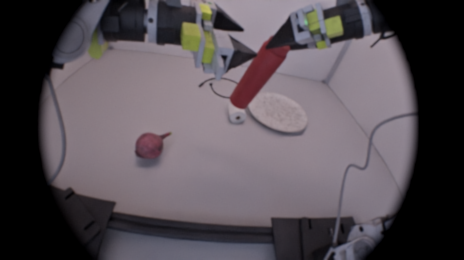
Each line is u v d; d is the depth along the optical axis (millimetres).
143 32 208
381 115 639
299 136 619
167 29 202
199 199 391
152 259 286
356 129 727
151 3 193
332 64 966
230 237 316
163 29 200
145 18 200
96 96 587
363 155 604
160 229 304
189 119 584
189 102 654
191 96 685
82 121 491
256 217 382
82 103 548
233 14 802
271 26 837
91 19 141
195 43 193
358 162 572
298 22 199
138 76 730
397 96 564
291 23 220
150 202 365
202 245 322
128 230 296
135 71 758
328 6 752
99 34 183
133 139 481
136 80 705
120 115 540
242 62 245
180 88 714
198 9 212
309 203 428
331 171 521
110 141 460
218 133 559
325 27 199
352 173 528
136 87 668
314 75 1021
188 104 644
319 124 699
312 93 901
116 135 479
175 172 431
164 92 674
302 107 774
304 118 683
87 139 448
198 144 511
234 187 429
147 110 581
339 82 929
